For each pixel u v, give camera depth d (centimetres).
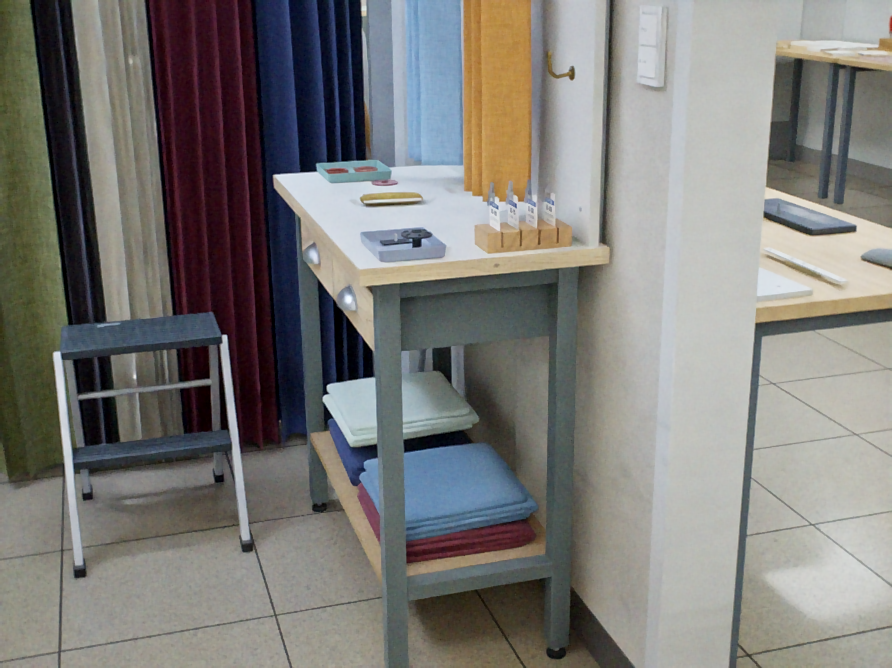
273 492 303.1
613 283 204.2
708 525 194.3
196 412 320.6
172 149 295.3
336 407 269.2
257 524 286.2
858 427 339.9
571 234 201.3
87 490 298.6
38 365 307.1
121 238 298.6
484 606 249.1
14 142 289.1
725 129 173.0
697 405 186.4
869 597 250.9
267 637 238.7
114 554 272.6
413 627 241.7
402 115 292.5
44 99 297.5
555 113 209.8
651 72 179.3
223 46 296.8
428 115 246.0
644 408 197.2
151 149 297.6
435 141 247.5
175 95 296.2
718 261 179.5
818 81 741.3
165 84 292.1
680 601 197.4
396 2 287.0
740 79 171.3
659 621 197.6
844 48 661.5
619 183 197.6
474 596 253.0
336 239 209.0
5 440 305.9
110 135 291.8
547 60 198.6
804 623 241.5
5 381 304.2
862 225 245.6
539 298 210.1
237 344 319.7
